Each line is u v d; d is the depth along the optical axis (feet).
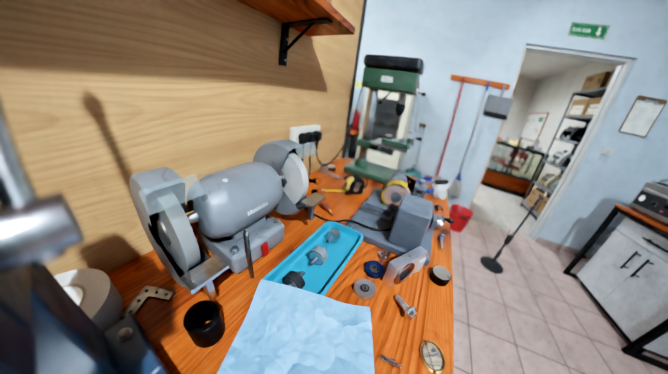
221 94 1.343
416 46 6.418
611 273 3.403
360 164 3.129
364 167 3.123
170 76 0.996
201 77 1.166
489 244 5.807
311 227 1.715
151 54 0.871
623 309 2.917
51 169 0.649
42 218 0.225
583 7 3.769
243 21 1.266
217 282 1.055
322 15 1.332
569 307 3.549
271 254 1.352
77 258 0.794
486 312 3.503
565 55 4.458
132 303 0.803
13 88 0.495
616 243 3.500
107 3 0.643
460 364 2.599
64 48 0.582
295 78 2.001
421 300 1.107
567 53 4.349
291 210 1.566
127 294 0.847
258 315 0.902
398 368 0.748
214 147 1.437
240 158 1.709
